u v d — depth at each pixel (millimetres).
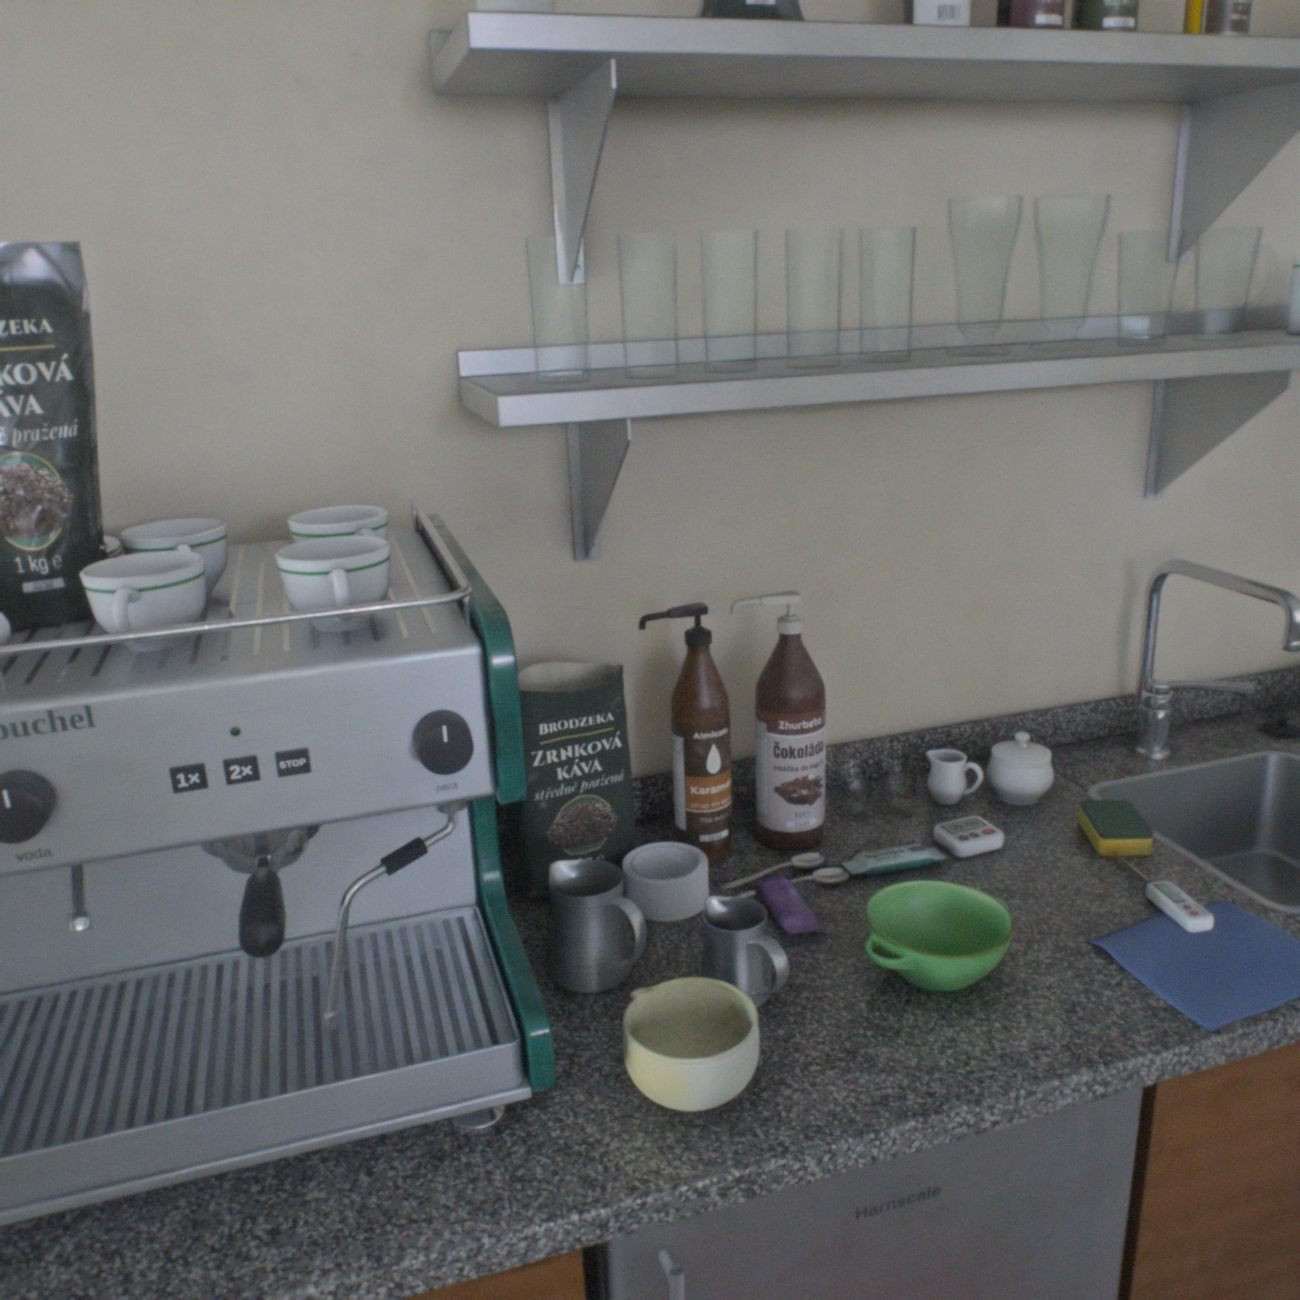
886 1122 973
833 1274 1049
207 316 1207
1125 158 1487
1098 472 1617
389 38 1185
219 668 812
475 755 872
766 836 1444
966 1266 1103
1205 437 1543
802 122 1343
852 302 1428
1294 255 1613
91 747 783
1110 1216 1149
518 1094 933
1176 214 1530
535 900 1345
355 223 1226
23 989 1017
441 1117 916
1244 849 1702
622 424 1175
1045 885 1335
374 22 1176
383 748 848
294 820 843
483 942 1077
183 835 820
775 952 1087
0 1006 1000
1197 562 1720
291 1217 896
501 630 856
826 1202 1019
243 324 1220
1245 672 1815
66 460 907
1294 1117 1215
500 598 1397
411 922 1108
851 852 1428
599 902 1139
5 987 1012
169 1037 949
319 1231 882
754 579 1497
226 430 1245
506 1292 951
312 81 1174
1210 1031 1070
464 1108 921
